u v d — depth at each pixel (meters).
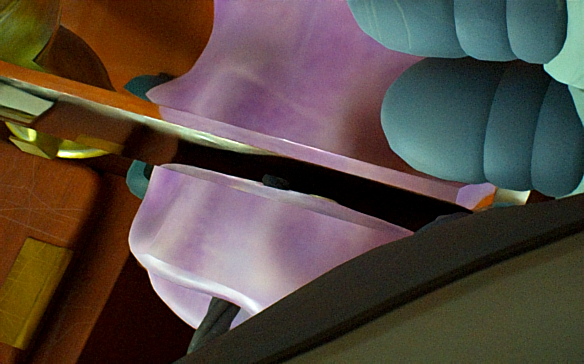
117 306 0.570
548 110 0.112
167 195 0.312
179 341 0.667
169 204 0.307
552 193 0.115
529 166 0.113
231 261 0.297
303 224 0.296
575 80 0.102
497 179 0.115
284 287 0.294
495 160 0.113
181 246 0.299
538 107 0.112
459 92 0.114
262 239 0.294
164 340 0.645
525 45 0.102
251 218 0.296
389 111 0.117
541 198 0.550
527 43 0.102
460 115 0.113
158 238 0.300
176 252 0.299
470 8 0.102
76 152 0.432
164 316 0.632
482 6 0.102
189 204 0.299
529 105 0.112
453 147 0.114
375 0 0.105
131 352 0.607
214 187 0.300
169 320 0.641
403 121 0.116
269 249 0.294
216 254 0.298
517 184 0.115
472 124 0.113
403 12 0.104
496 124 0.112
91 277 0.560
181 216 0.299
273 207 0.295
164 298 0.336
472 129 0.113
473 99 0.113
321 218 0.297
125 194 0.570
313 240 0.296
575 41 0.101
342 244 0.296
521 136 0.112
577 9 0.099
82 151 0.431
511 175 0.114
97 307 0.555
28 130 0.428
